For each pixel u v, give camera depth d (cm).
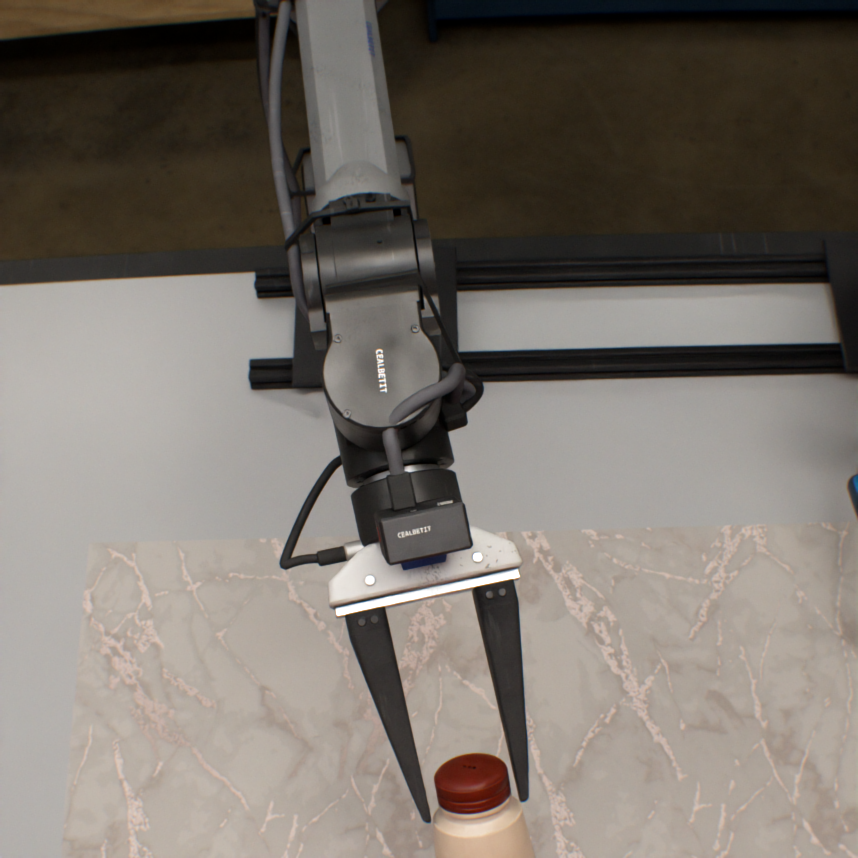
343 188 85.2
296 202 117.3
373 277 79.0
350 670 120.2
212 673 120.8
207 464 130.1
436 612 122.2
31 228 235.5
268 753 117.3
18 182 240.3
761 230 226.8
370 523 82.0
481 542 82.3
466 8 240.0
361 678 119.9
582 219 229.5
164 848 114.1
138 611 123.7
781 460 127.0
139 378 134.7
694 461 127.5
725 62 243.8
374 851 113.1
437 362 76.4
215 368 134.7
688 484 126.5
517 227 229.5
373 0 92.6
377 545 82.2
